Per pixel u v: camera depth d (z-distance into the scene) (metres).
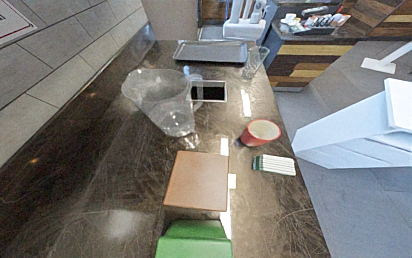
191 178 0.210
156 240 0.226
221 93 0.695
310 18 1.096
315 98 1.620
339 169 1.102
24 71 0.230
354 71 1.951
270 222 0.238
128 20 0.492
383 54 2.240
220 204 0.188
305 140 1.073
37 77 0.247
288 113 1.480
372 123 0.635
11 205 0.221
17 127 0.227
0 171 0.208
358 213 0.920
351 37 1.013
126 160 0.312
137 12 0.544
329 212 0.926
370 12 2.415
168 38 0.956
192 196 0.194
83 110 0.335
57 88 0.281
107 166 0.304
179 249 0.160
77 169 0.301
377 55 2.223
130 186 0.278
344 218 0.904
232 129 0.361
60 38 0.279
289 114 1.471
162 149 0.328
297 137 1.232
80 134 0.332
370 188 1.013
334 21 1.064
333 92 1.680
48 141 0.266
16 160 0.223
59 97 0.287
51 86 0.270
